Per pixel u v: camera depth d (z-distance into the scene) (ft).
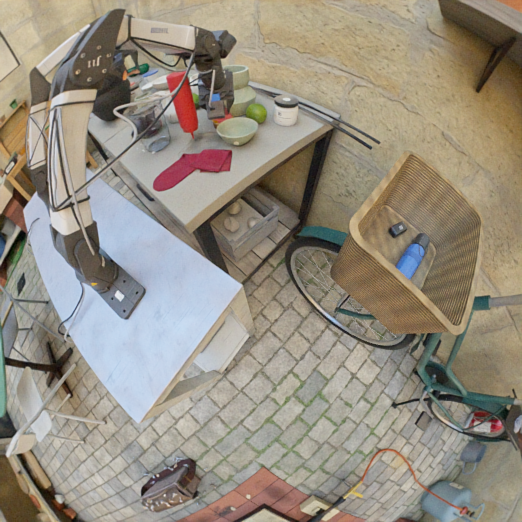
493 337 1.887
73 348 3.615
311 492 2.628
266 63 1.911
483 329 2.042
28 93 1.817
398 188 1.624
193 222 1.435
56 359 3.463
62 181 0.599
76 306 1.058
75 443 2.699
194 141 1.727
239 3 1.126
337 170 2.604
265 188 4.249
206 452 3.000
